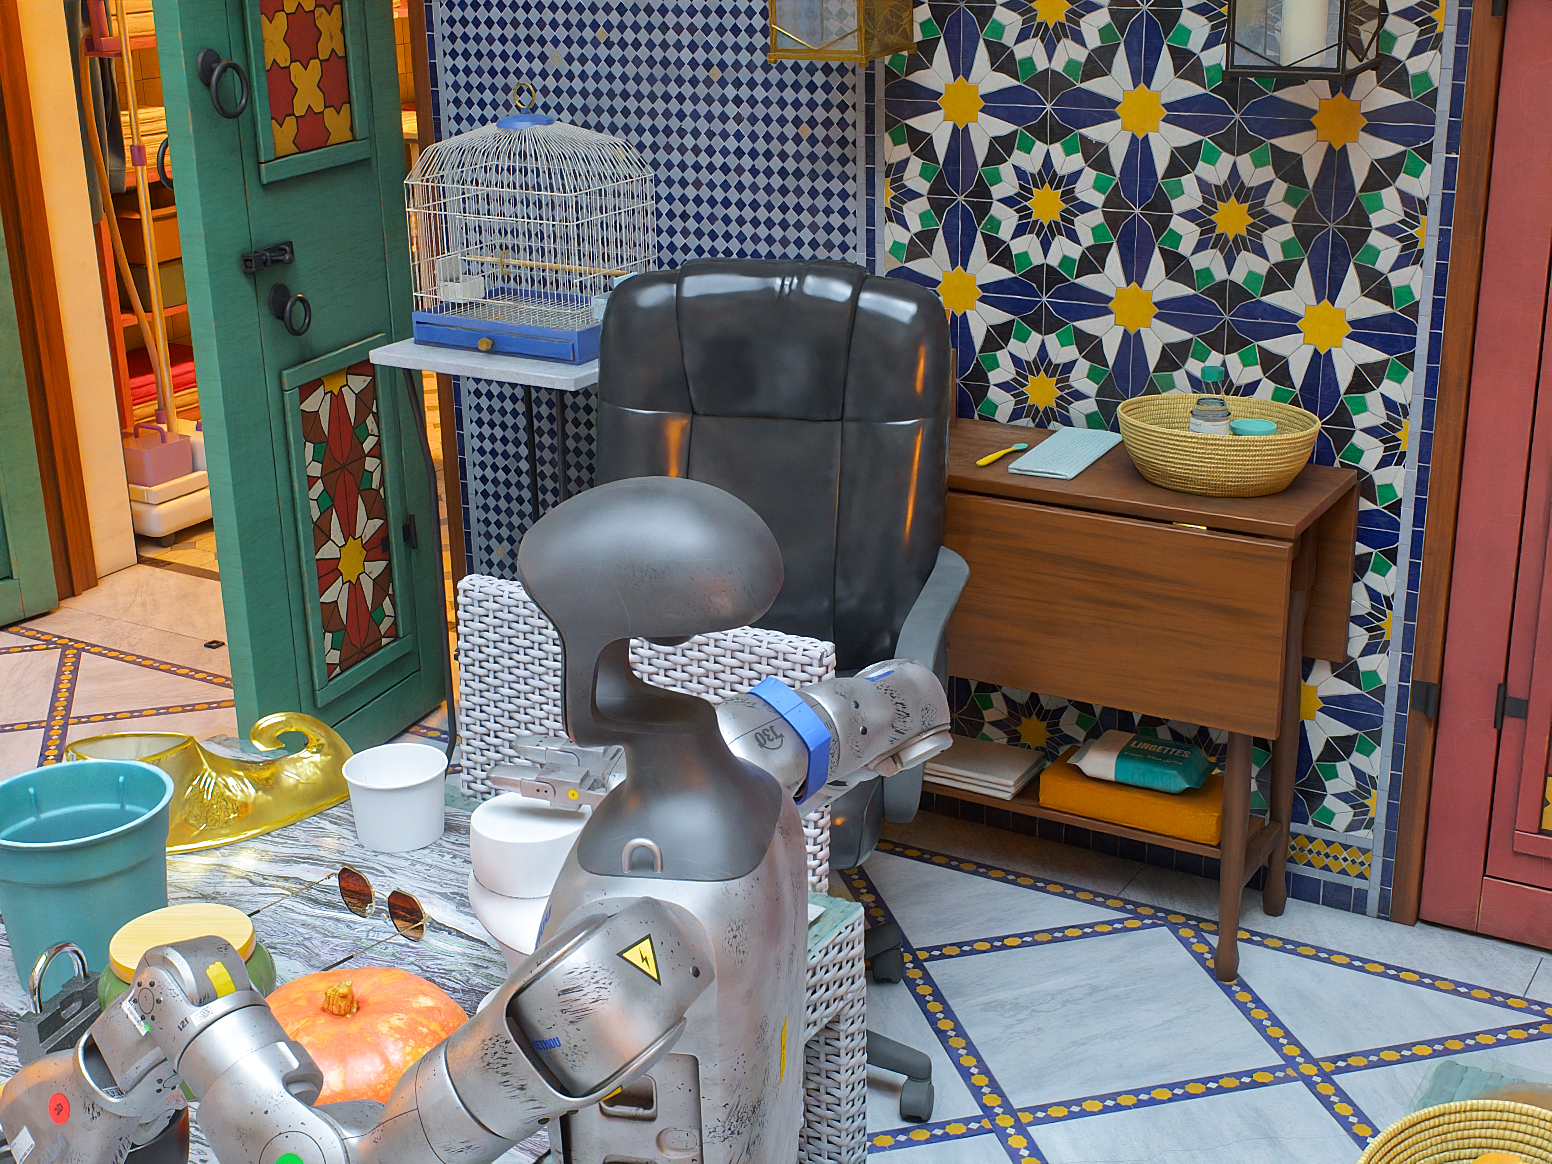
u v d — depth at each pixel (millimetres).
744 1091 1106
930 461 2853
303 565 3663
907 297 2839
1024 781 3335
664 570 1058
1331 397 3080
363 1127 1085
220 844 1948
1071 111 3154
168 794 1691
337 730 3838
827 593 2919
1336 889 3322
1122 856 3511
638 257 3652
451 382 3965
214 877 1892
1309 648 3198
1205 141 3061
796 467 2925
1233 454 2896
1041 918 3323
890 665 1429
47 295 4658
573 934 1026
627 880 1088
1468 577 3064
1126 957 3202
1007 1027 3021
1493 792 3162
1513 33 2804
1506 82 2827
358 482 3806
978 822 3643
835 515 2902
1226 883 3073
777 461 2933
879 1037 2830
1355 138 2947
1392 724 3187
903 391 2836
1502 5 2779
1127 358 3230
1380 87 2908
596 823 1144
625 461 2944
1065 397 3305
